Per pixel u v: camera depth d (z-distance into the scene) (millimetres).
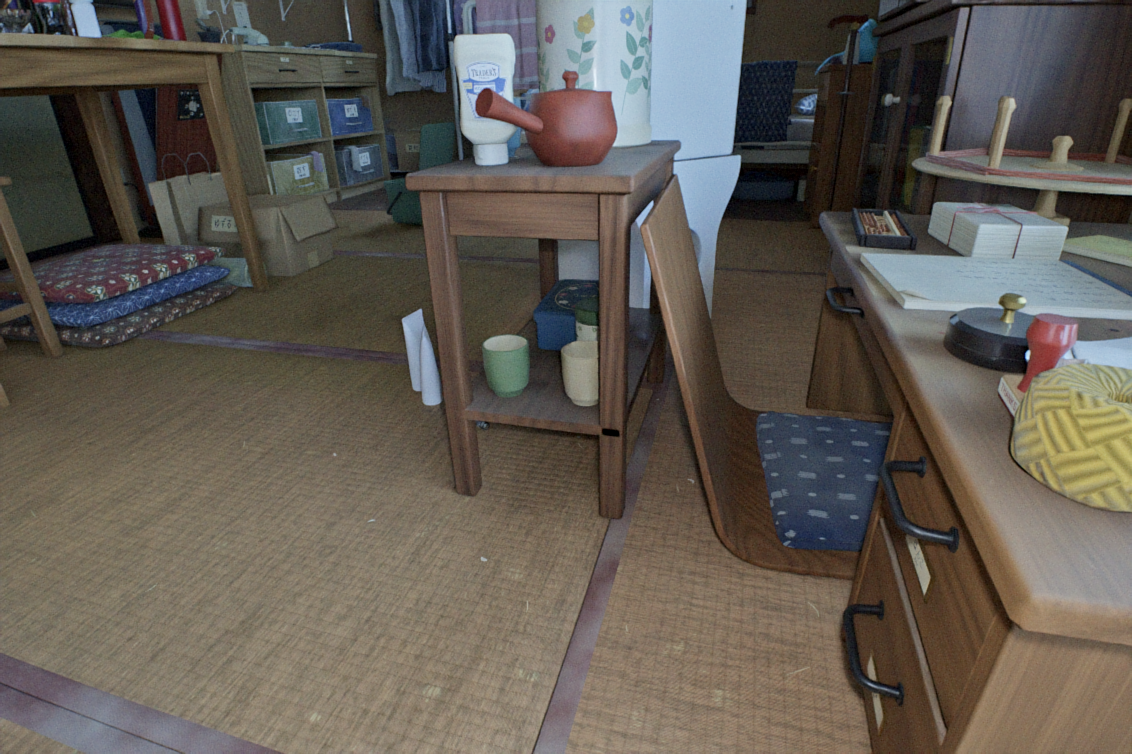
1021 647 290
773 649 631
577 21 831
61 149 2442
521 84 2752
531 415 800
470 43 684
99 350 1462
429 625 673
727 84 1312
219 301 1797
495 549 785
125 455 1015
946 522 391
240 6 3237
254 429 1087
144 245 1767
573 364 785
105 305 1461
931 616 398
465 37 683
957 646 351
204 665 627
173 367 1353
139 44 1348
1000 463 326
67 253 2495
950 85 1068
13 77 1134
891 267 650
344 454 1003
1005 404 382
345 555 780
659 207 683
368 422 1100
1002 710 309
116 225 2694
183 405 1181
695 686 594
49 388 1270
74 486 933
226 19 3161
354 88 3752
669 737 547
